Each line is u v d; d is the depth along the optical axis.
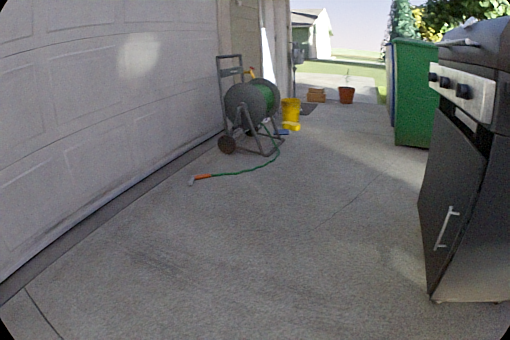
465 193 0.586
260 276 1.025
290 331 0.770
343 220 1.336
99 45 1.268
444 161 0.835
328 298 0.890
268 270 1.054
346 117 3.205
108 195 1.540
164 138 1.993
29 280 0.848
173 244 1.215
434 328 0.651
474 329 0.569
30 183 0.987
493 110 0.430
